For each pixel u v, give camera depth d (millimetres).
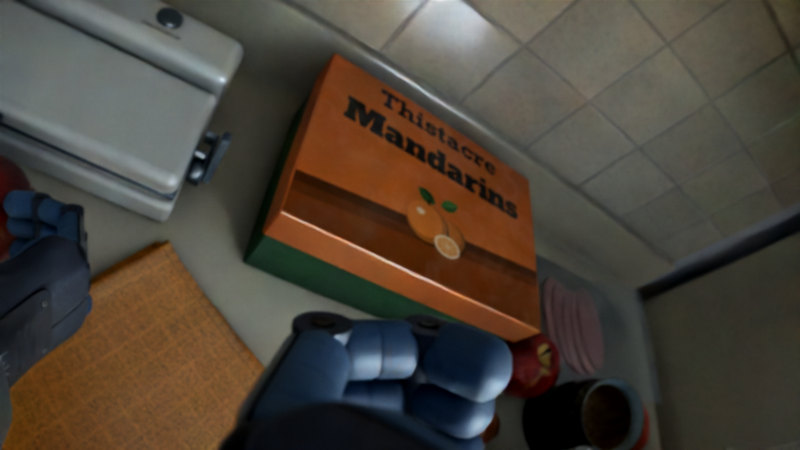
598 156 585
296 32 442
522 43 456
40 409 231
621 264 771
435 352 96
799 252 633
